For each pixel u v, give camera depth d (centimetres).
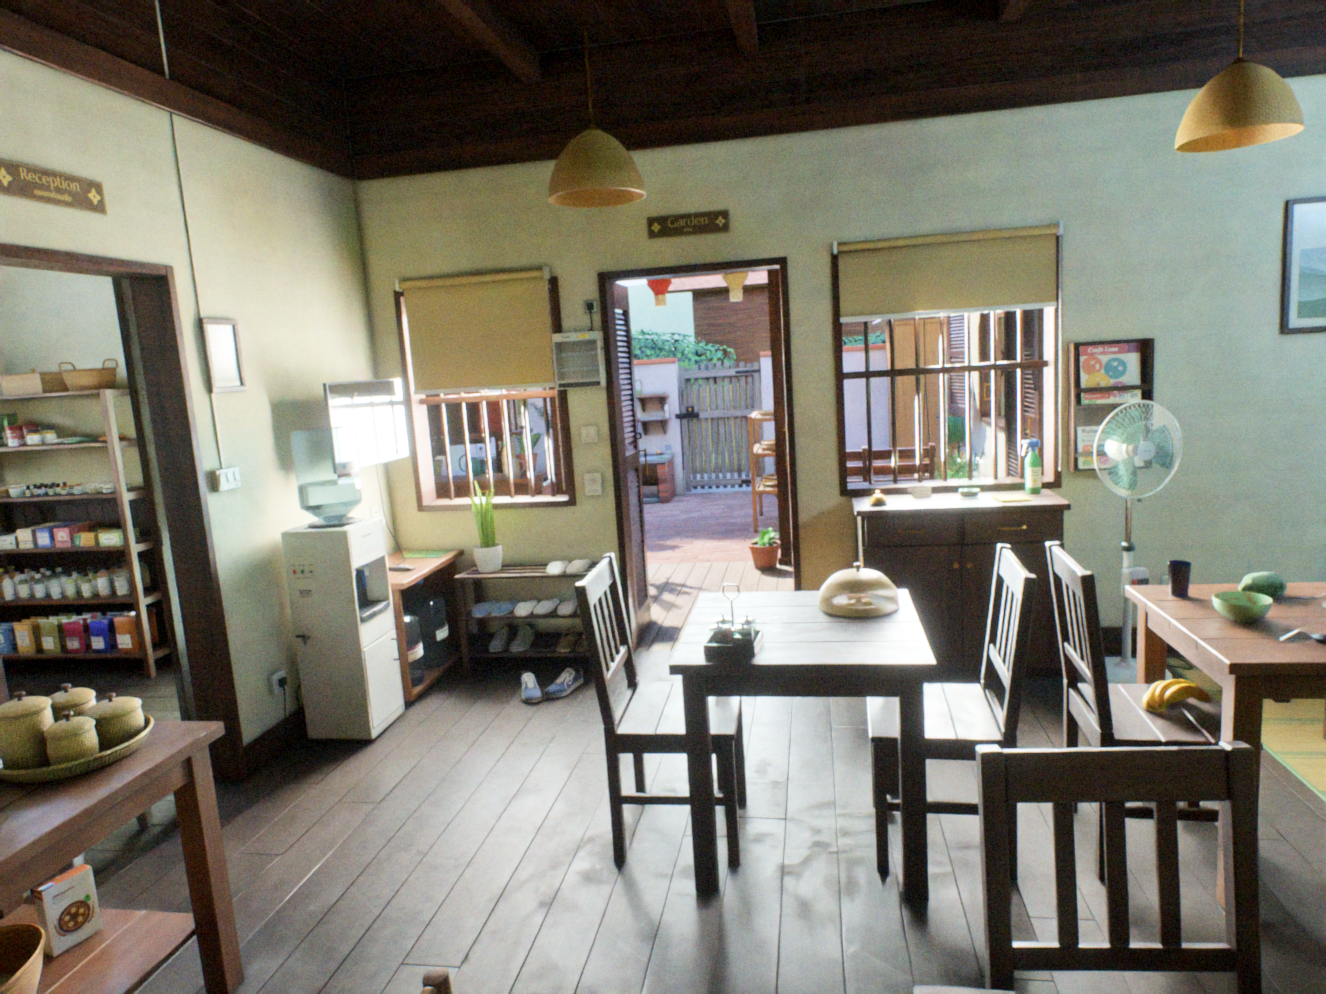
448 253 455.4
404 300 466.9
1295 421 400.1
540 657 480.9
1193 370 404.0
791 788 317.6
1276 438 402.6
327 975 233.5
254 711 361.3
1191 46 383.0
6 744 198.8
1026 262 407.2
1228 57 379.2
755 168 422.6
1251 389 401.1
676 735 266.7
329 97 436.5
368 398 430.8
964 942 230.0
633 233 437.5
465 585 484.0
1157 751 137.0
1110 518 420.6
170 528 337.7
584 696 419.6
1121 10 385.3
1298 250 388.0
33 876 174.2
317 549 370.2
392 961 237.5
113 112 299.9
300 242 407.3
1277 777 303.3
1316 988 206.3
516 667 467.2
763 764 337.7
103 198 293.3
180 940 221.2
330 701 381.0
